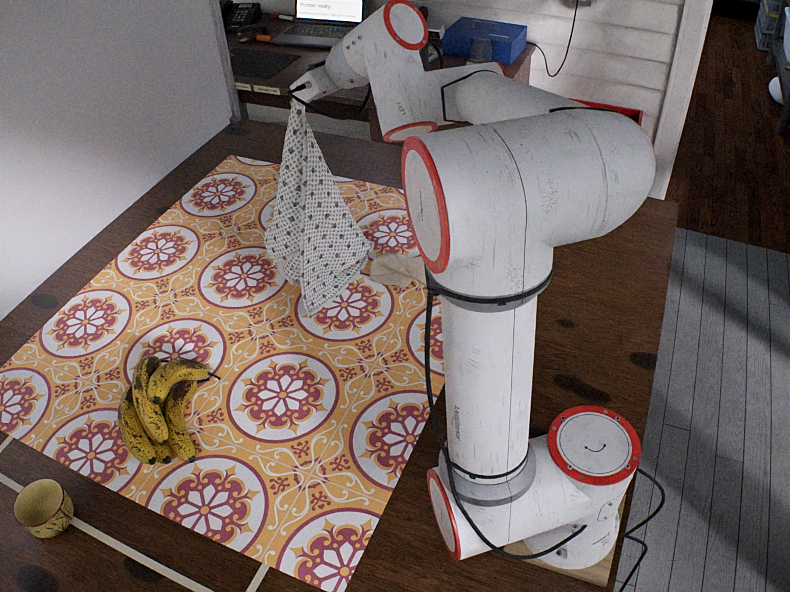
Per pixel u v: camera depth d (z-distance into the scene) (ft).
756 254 8.395
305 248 3.917
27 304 4.277
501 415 2.040
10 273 4.152
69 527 3.018
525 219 1.598
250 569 2.868
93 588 2.783
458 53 7.570
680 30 7.064
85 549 2.931
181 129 5.494
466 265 1.682
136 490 3.181
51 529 2.880
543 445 2.519
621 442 2.487
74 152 4.435
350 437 3.410
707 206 9.249
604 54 7.693
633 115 7.868
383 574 2.842
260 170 5.450
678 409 6.549
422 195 1.677
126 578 2.826
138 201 5.181
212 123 5.882
